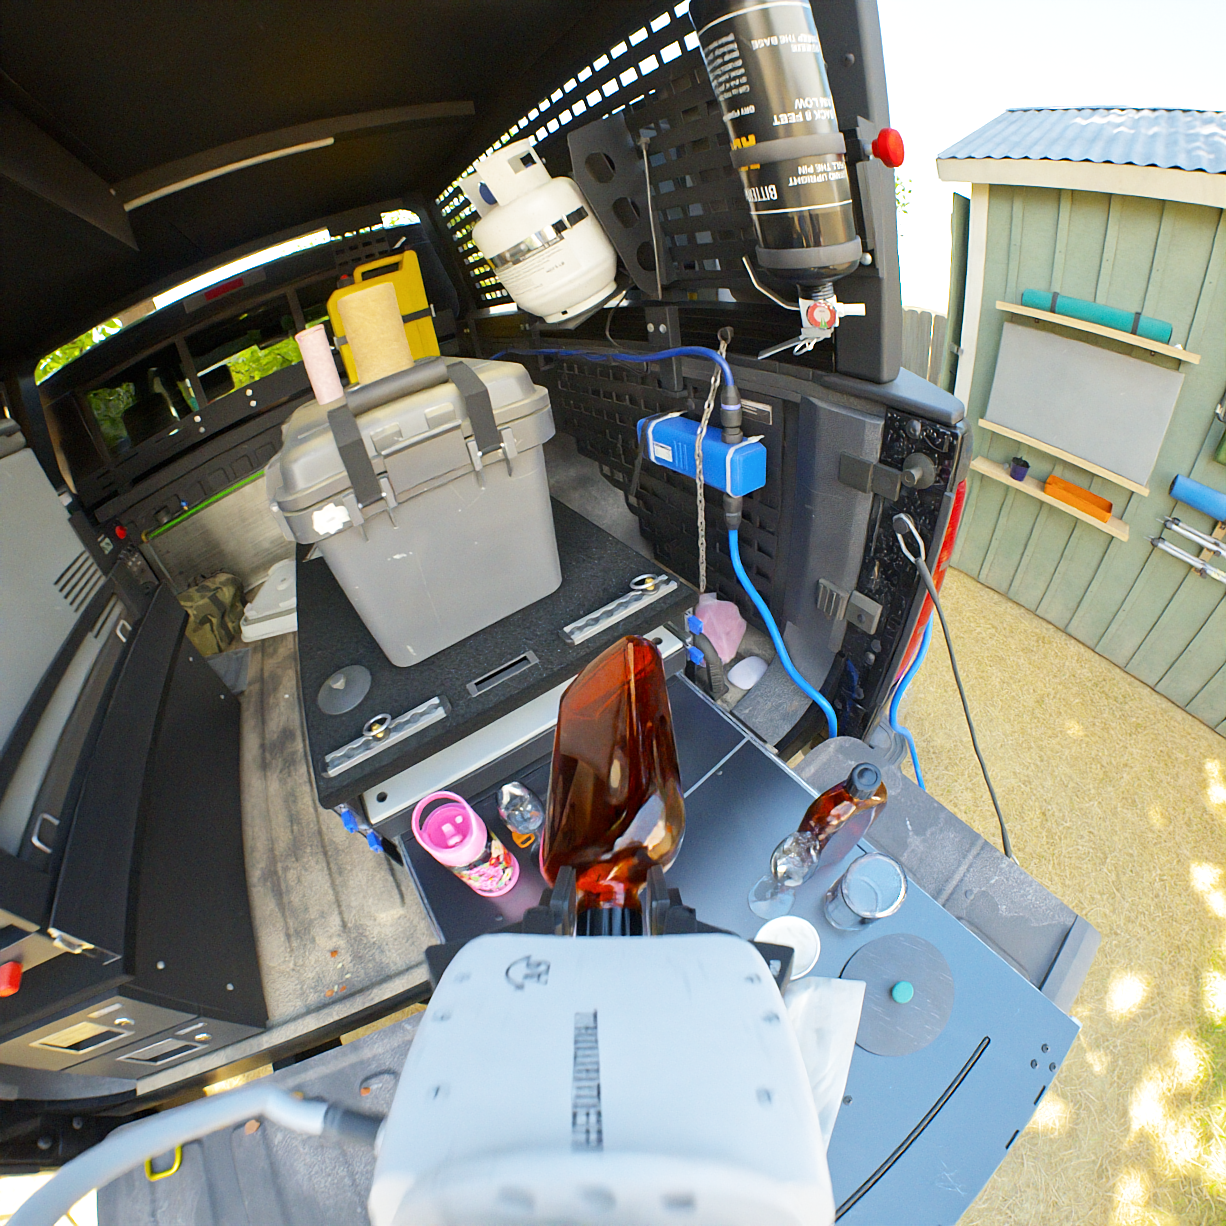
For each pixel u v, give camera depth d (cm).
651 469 101.8
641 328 75.8
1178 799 89.2
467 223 109.1
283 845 66.4
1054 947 34.6
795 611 73.8
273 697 97.9
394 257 122.6
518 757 64.0
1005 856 46.8
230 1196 19.6
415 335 139.9
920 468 43.2
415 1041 7.3
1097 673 144.9
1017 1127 17.7
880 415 47.2
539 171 52.8
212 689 83.3
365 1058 38.6
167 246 66.3
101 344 86.8
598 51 40.5
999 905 42.3
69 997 19.0
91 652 44.4
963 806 125.1
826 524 59.6
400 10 27.2
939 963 33.9
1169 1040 40.8
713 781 60.9
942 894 46.6
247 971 43.8
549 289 64.5
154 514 114.6
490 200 56.4
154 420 123.6
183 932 37.2
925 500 45.3
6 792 21.6
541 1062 6.7
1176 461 94.6
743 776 60.6
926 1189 16.5
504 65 47.5
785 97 20.9
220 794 66.5
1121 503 122.8
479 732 64.8
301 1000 44.6
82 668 41.2
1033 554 173.5
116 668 48.5
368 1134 5.2
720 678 78.0
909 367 373.2
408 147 74.3
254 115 37.4
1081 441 122.0
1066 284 104.2
